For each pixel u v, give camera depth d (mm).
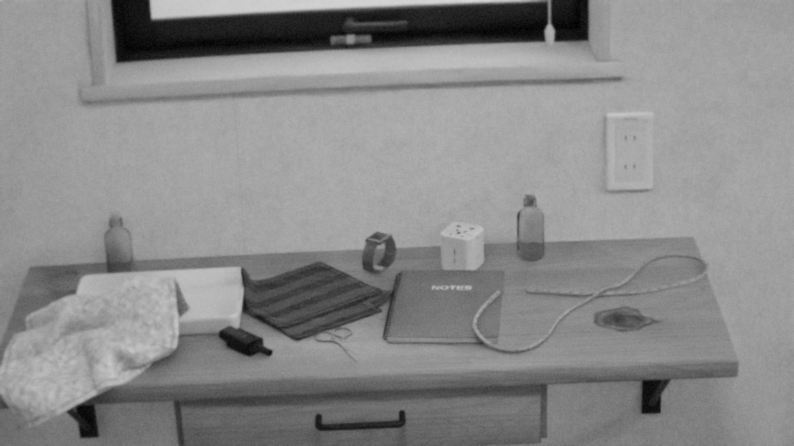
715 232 2871
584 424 3026
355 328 2625
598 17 2683
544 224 2851
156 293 2533
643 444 3049
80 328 2567
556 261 2800
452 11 2809
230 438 2560
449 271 2749
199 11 2800
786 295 2929
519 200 2830
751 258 2895
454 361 2535
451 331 2585
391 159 2787
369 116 2752
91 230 2818
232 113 2738
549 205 2836
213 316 2601
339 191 2808
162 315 2527
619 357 2535
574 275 2757
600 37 2699
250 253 2851
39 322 2615
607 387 2995
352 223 2835
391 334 2581
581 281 2739
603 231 2861
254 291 2711
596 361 2527
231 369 2531
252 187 2798
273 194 2805
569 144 2789
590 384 2990
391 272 2779
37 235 2816
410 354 2555
